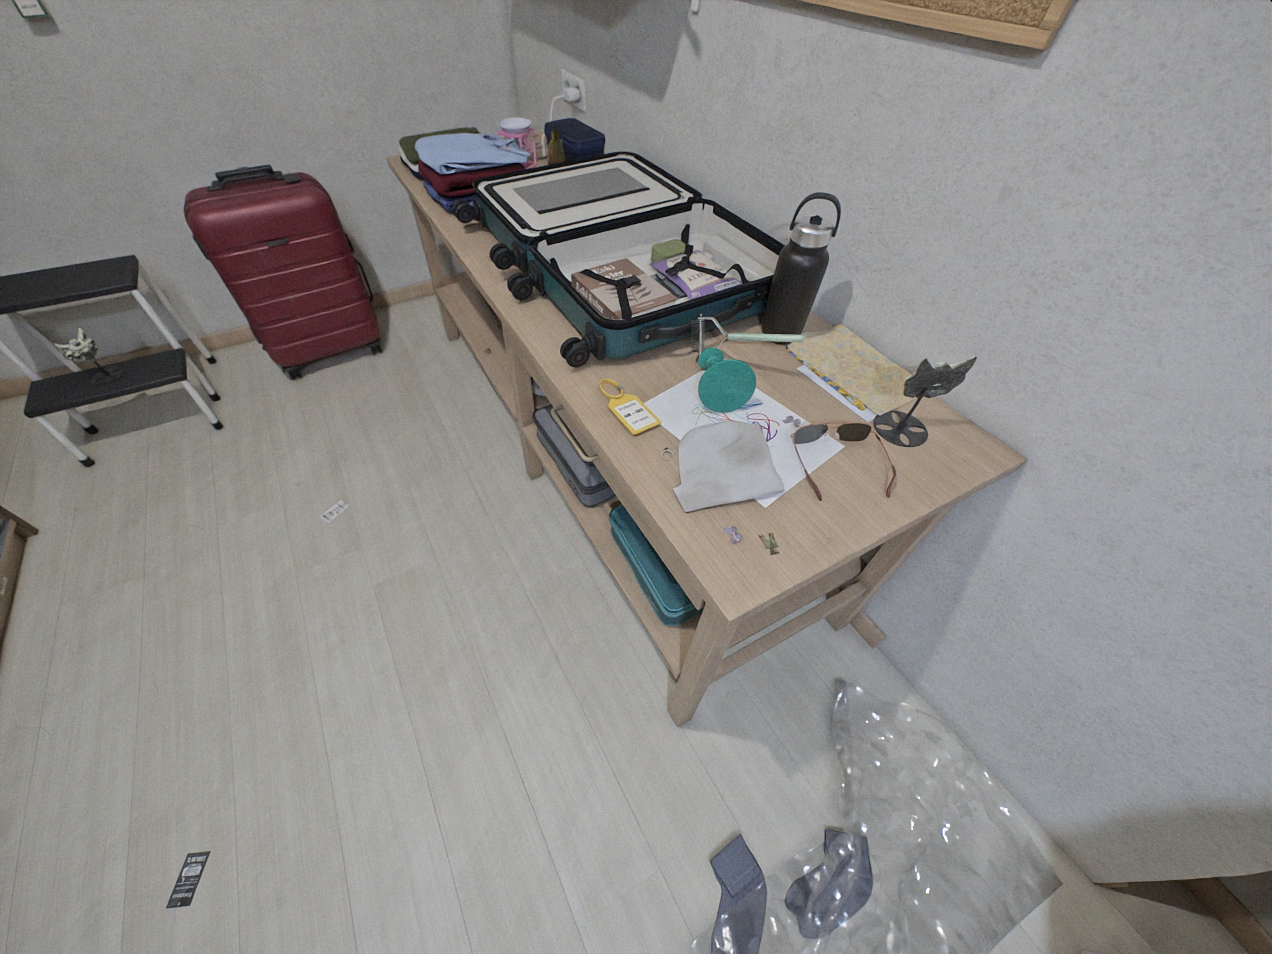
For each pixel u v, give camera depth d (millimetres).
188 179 1843
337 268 1868
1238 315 622
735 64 1108
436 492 1737
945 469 855
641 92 1413
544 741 1246
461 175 1412
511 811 1155
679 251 1242
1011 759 1143
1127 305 699
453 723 1272
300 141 1909
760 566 738
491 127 2164
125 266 1751
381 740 1249
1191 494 716
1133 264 681
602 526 1336
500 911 1049
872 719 1277
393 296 2444
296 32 1723
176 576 1537
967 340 890
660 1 1235
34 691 1334
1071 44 661
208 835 1135
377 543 1608
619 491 988
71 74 1578
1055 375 797
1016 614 1000
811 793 1177
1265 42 533
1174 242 644
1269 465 645
